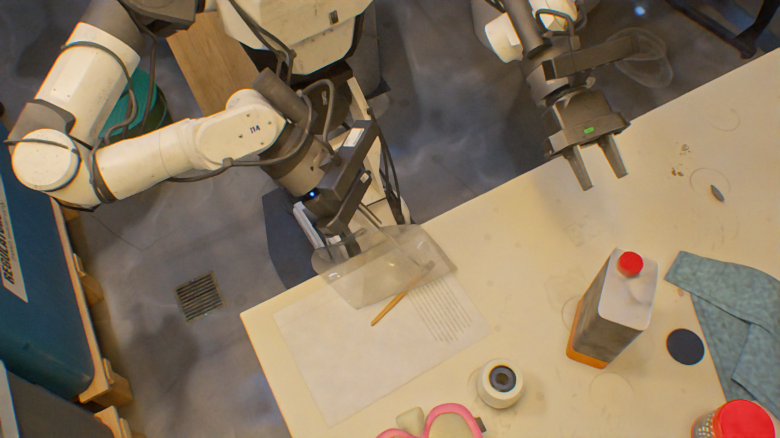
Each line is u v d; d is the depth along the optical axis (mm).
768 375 859
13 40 2627
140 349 1873
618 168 797
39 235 1628
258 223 2090
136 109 793
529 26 779
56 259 1680
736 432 753
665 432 847
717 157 1084
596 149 1103
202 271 2004
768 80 1173
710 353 899
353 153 772
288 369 916
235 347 1865
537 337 926
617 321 738
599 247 1001
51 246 1687
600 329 774
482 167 2173
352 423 872
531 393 883
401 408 880
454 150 2216
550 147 792
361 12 942
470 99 2338
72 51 750
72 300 1659
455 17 2577
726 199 1038
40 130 715
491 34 847
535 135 2237
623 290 759
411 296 969
